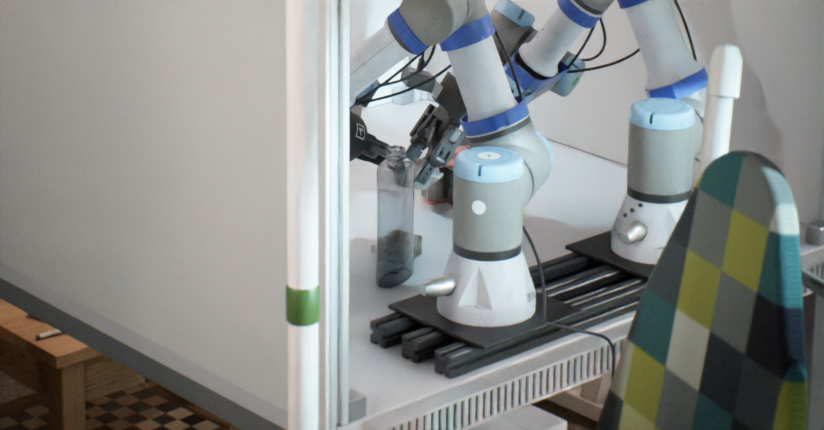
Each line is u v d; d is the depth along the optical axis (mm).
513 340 2774
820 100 3192
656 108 2991
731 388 1552
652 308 1651
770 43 3247
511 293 2784
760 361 1522
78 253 2928
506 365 2757
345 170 2508
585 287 2944
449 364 2706
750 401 1530
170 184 2734
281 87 2527
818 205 3226
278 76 2528
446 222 3255
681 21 3374
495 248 2775
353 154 3087
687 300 1609
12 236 3056
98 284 2902
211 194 2669
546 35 3068
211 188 2667
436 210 3306
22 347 3839
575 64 3183
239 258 2645
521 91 3079
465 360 2729
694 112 2993
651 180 2985
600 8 3026
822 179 3174
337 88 2484
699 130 3024
